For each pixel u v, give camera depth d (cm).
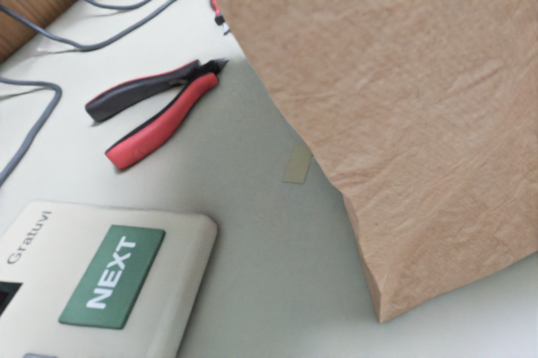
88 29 45.7
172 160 26.0
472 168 12.3
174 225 19.3
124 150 25.3
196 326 17.7
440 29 6.8
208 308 18.2
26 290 17.5
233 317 17.6
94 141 29.7
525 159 13.8
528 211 15.7
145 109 31.0
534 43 9.2
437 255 15.3
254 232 20.5
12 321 16.6
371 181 9.2
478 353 14.4
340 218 19.8
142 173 25.8
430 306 15.9
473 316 15.3
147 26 42.3
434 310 15.8
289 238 19.7
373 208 10.5
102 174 26.7
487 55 7.8
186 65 31.8
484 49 7.7
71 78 37.9
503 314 15.1
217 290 18.7
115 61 38.2
